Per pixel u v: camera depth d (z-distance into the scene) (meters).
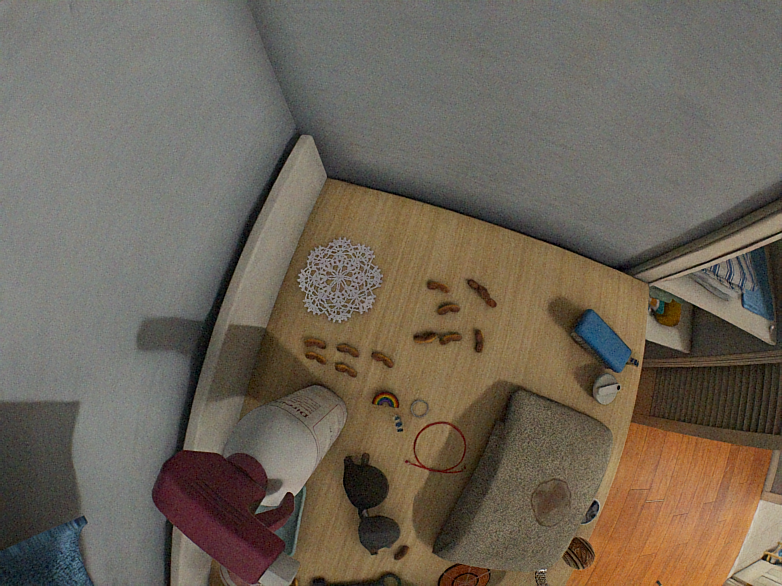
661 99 0.135
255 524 0.094
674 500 0.949
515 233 0.370
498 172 0.302
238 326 0.269
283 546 0.091
